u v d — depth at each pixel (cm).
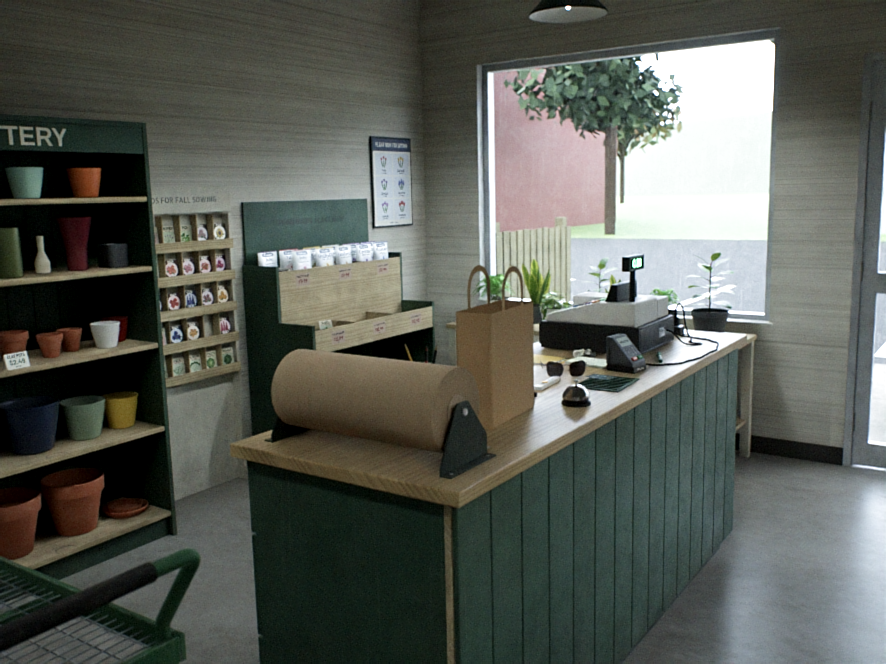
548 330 324.9
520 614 204.9
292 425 216.6
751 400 478.0
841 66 436.2
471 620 186.0
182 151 424.4
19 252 327.6
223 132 445.0
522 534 203.1
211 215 434.9
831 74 439.4
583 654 238.1
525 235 781.8
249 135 459.8
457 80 567.5
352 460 195.7
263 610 217.9
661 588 289.2
